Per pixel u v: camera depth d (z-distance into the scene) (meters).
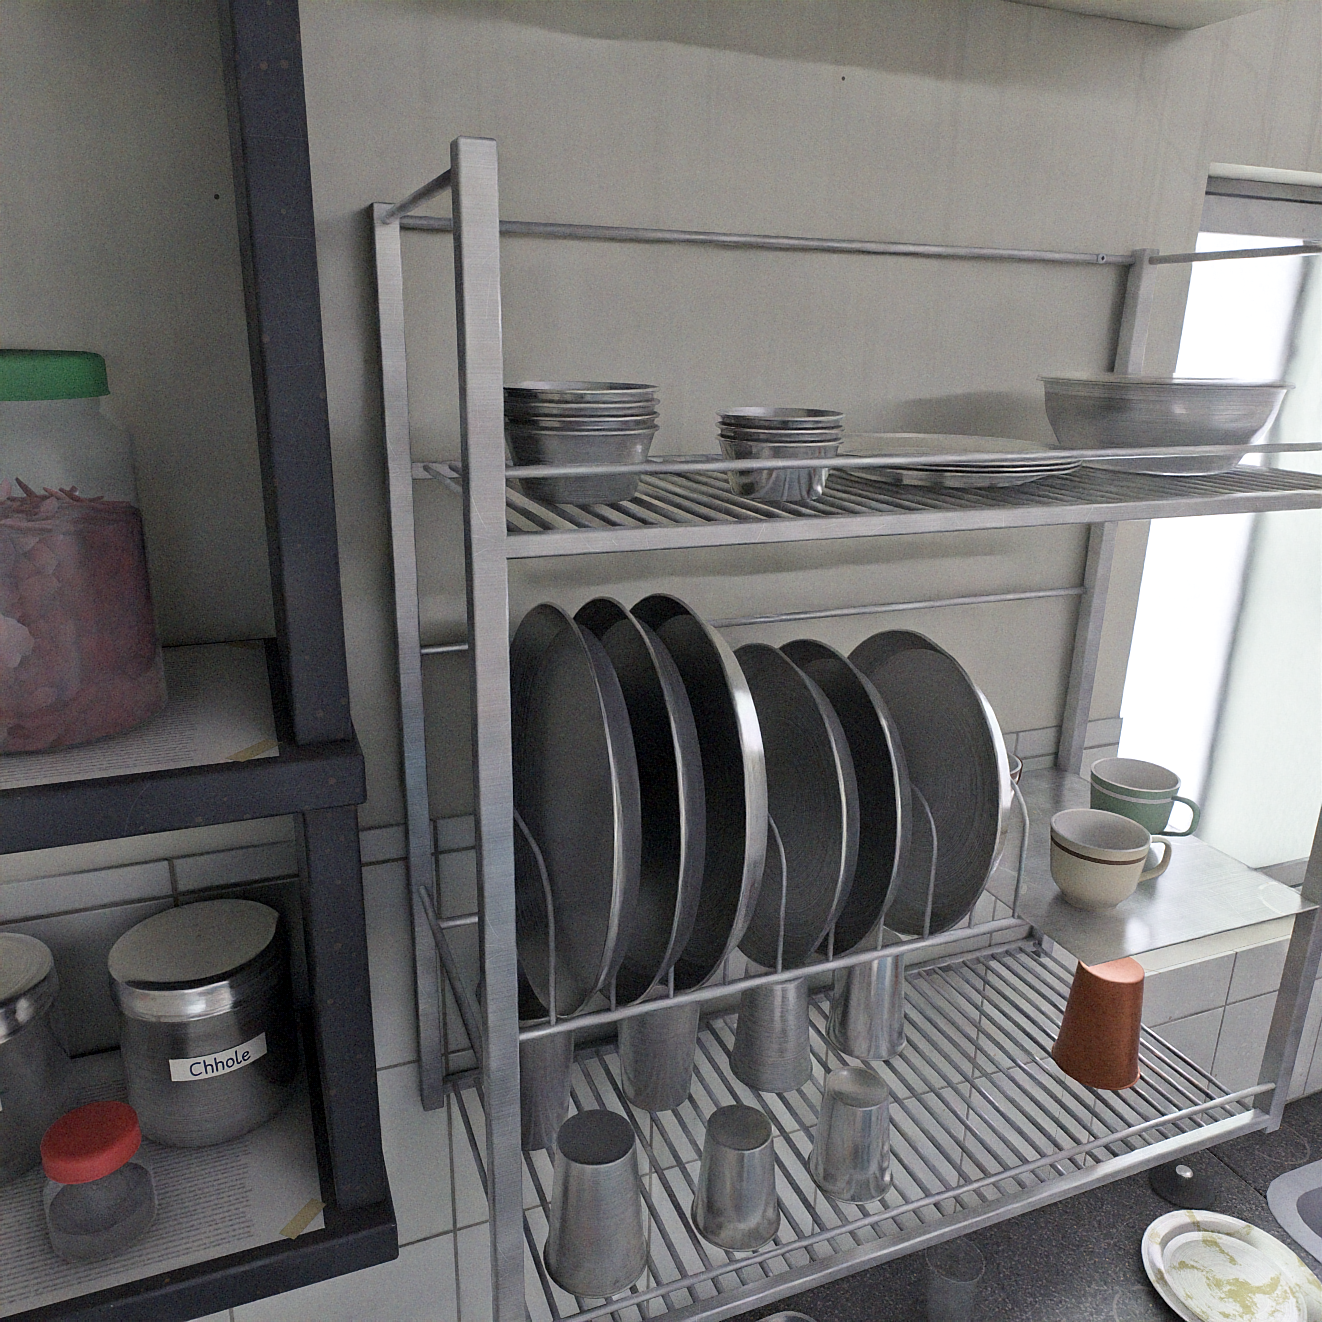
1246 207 1.089
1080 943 0.783
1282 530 1.257
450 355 0.767
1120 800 0.912
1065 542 1.035
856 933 0.776
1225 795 1.359
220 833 0.805
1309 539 1.279
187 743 0.571
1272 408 0.756
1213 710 1.303
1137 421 0.753
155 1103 0.705
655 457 0.829
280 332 0.506
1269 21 0.949
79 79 0.640
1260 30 0.948
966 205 0.889
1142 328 0.962
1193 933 0.799
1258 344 1.159
